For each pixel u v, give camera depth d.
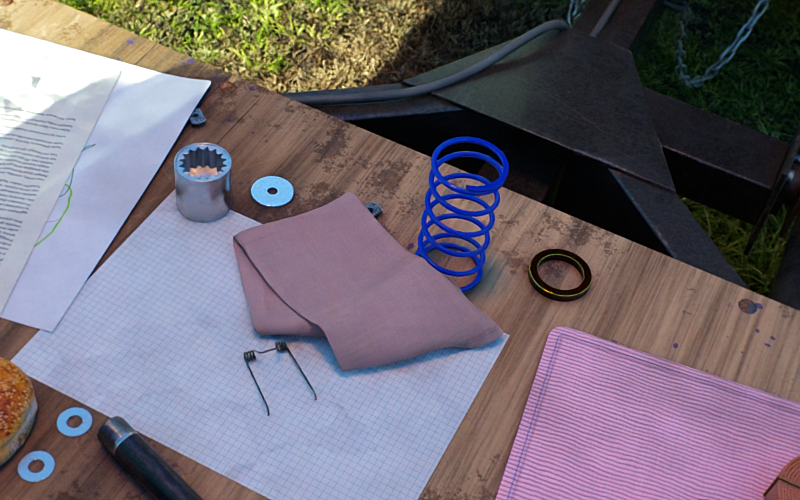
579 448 0.797
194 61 1.038
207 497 0.743
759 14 1.822
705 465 0.799
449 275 0.864
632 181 1.117
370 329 0.817
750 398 0.843
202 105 0.999
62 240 0.876
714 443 0.812
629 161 1.129
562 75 1.210
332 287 0.857
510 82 1.192
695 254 1.059
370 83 1.939
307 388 0.809
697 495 0.781
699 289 0.916
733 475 0.796
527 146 1.230
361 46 2.015
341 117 1.134
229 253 0.886
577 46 1.248
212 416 0.784
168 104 0.990
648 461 0.796
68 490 0.735
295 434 0.782
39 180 0.914
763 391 0.853
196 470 0.755
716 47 2.119
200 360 0.815
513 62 1.216
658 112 1.313
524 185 1.191
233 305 0.852
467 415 0.809
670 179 1.118
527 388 0.830
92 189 0.915
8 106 0.968
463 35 2.055
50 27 1.048
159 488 0.722
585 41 1.255
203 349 0.822
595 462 0.790
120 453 0.738
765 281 1.702
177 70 1.027
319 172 0.958
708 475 0.793
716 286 0.920
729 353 0.874
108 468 0.749
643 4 1.440
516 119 1.153
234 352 0.823
